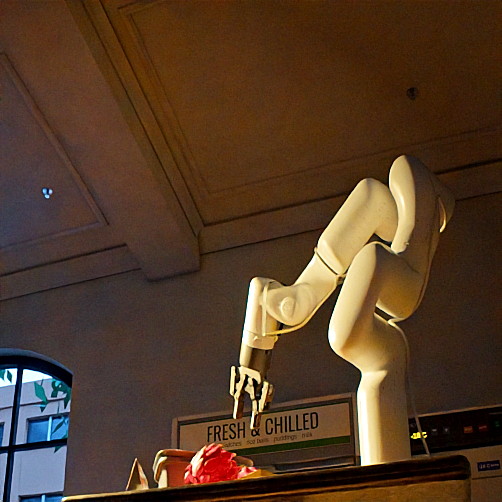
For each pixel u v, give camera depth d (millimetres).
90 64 3576
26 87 4022
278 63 3754
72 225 4959
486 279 4015
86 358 5002
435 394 3923
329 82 3819
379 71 3726
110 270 5160
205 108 4047
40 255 5253
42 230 5025
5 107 4151
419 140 4077
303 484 1261
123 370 4841
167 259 4793
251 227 4758
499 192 4155
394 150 4149
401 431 1392
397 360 1457
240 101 3984
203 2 3502
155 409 4638
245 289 4664
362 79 3780
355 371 4166
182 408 4559
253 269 4690
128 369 4827
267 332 1742
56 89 3720
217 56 3755
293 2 3453
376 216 1592
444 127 3979
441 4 3367
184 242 4639
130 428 4666
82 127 3921
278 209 4646
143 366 4786
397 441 1382
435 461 1179
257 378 1794
